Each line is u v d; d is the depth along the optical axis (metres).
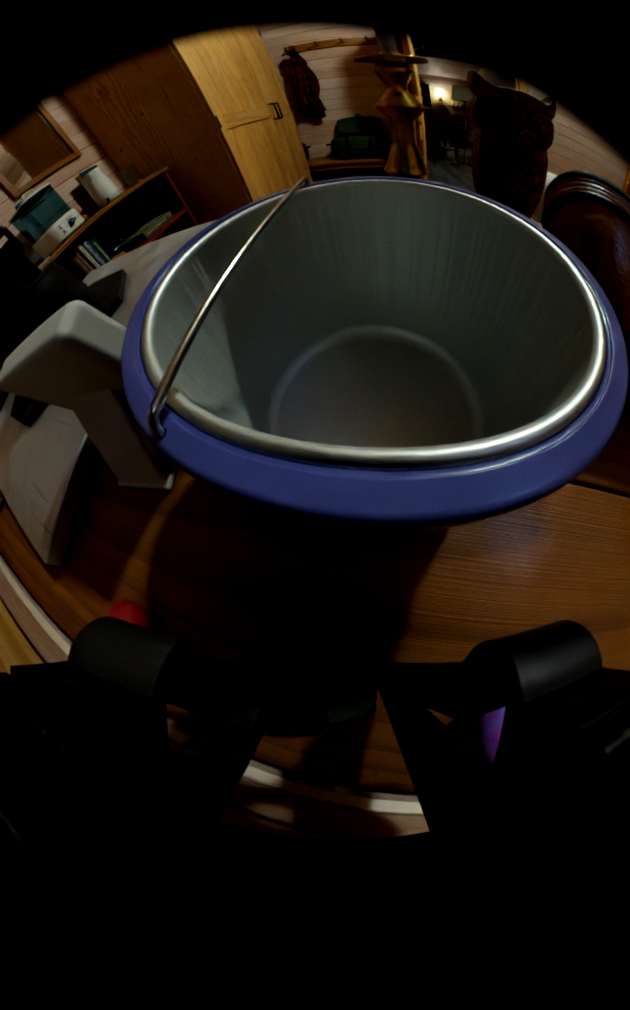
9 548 0.179
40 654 0.113
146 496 0.138
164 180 0.650
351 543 0.106
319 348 0.133
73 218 0.426
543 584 0.080
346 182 0.055
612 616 0.062
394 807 0.070
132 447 0.115
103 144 0.368
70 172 0.365
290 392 0.130
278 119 0.680
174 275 0.056
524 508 0.091
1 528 0.194
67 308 0.052
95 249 0.583
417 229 0.065
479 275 0.064
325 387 0.126
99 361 0.069
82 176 0.398
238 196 0.847
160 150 0.517
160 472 0.127
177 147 0.522
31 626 0.136
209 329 0.077
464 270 0.068
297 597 0.096
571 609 0.072
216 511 0.125
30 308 0.132
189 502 0.130
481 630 0.084
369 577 0.101
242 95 0.377
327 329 0.126
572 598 0.074
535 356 0.054
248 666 0.061
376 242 0.077
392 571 0.100
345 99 0.667
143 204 0.768
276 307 0.101
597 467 0.082
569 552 0.079
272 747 0.088
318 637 0.066
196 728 0.098
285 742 0.088
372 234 0.074
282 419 0.127
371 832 0.053
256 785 0.083
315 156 1.348
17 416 0.190
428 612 0.092
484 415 0.099
